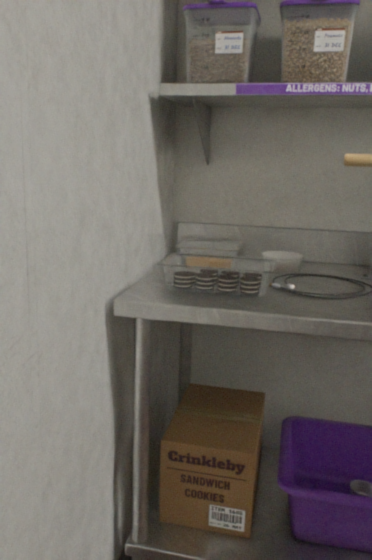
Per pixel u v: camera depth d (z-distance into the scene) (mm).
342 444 1551
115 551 1352
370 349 1618
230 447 1290
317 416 1707
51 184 840
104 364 1155
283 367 1697
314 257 1573
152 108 1356
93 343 1079
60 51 833
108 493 1257
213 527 1334
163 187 1530
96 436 1142
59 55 831
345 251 1548
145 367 1183
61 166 870
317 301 1140
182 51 1553
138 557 1289
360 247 1535
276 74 1506
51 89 814
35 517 880
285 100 1330
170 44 1477
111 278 1155
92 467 1133
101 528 1226
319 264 1549
